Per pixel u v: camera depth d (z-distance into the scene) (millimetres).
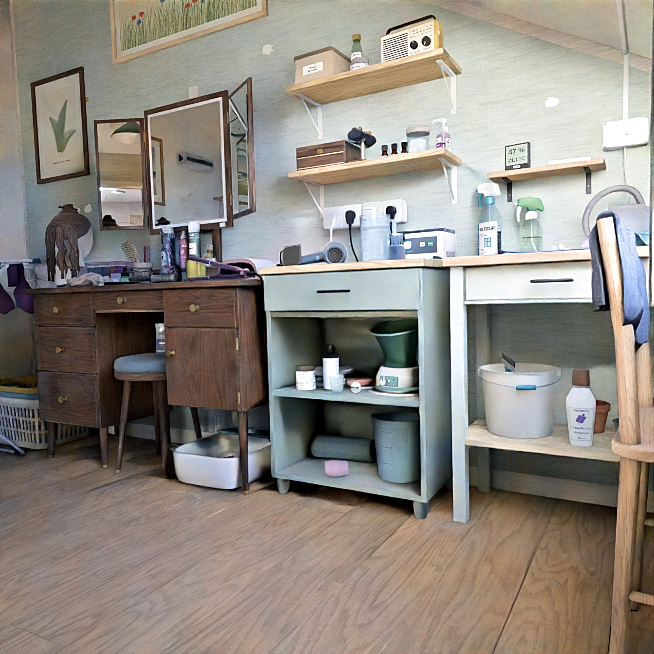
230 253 2520
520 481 1953
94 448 2695
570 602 1272
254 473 2106
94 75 2874
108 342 2378
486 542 1579
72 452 2636
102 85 2850
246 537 1652
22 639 1191
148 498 1999
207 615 1256
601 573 1397
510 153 1848
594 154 1780
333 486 1884
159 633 1195
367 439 2077
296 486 2078
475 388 2013
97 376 2335
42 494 2075
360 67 1966
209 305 1993
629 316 891
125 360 2222
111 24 2765
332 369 1946
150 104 2698
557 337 1867
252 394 2026
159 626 1220
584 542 1567
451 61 1864
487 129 1935
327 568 1453
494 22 1902
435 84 2014
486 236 1864
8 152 3169
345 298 1793
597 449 1553
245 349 1989
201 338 2022
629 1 1400
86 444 2774
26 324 3263
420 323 1694
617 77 1736
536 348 1902
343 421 2249
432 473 1766
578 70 1787
